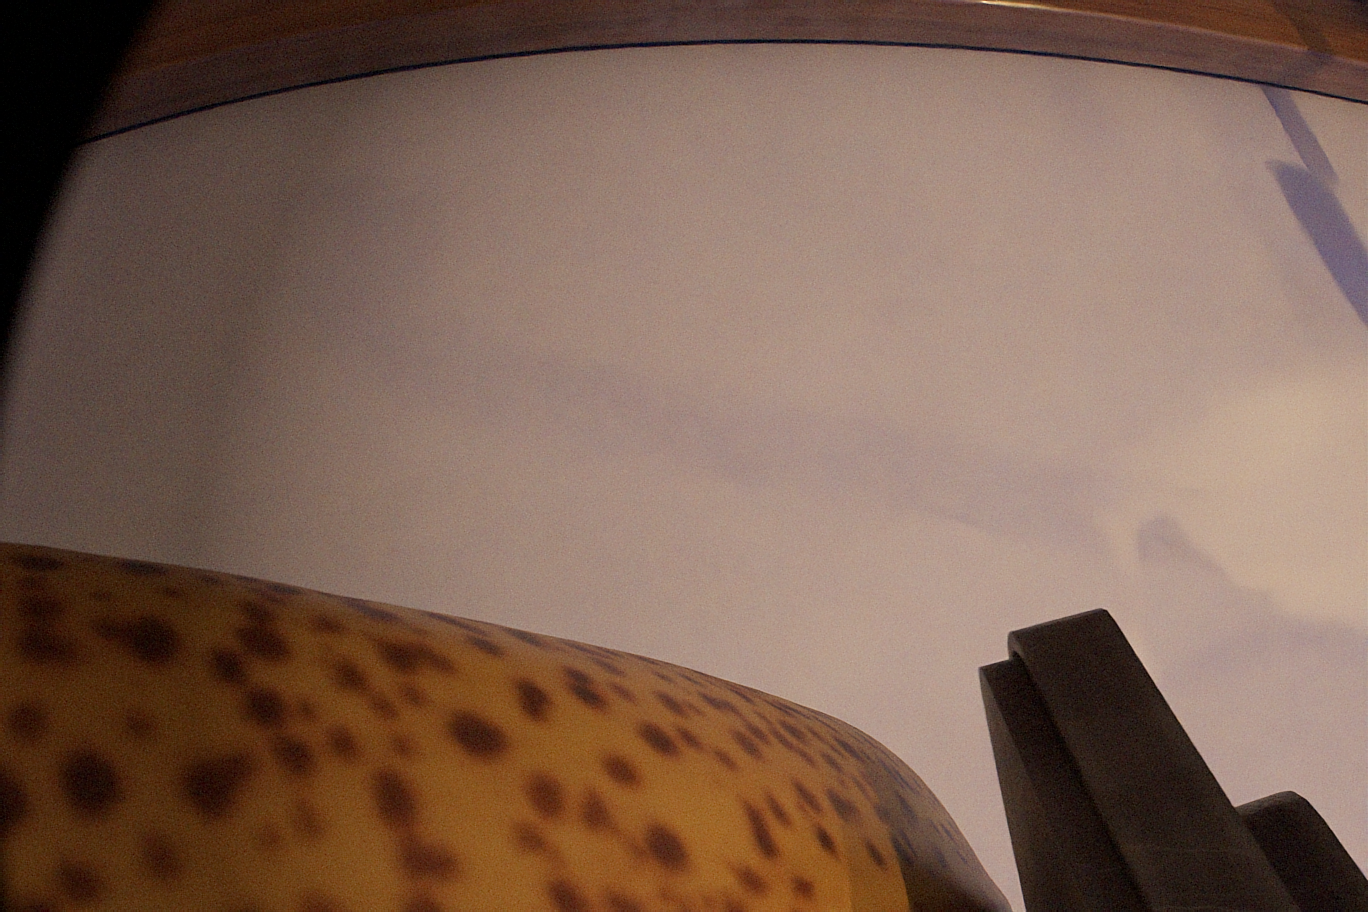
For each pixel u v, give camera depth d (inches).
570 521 7.60
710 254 9.14
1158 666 9.33
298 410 6.75
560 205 8.64
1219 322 11.46
